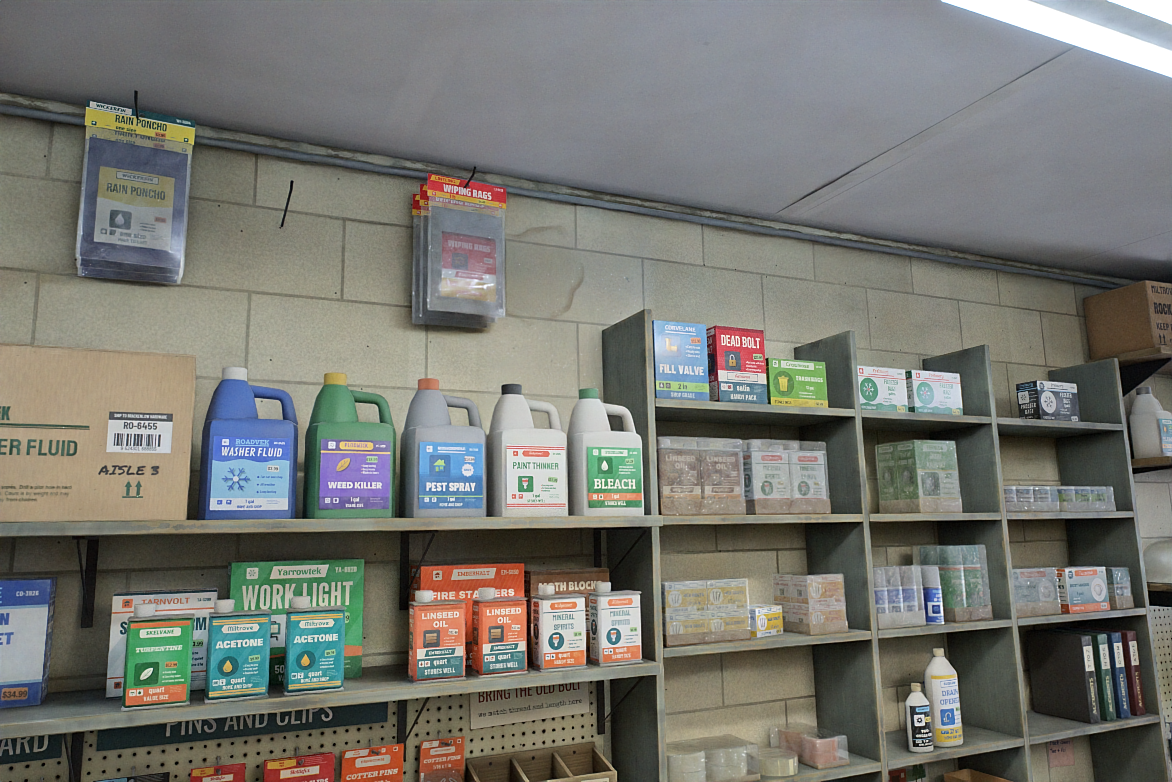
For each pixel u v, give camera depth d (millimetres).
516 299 2177
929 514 2327
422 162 2113
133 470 1474
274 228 1950
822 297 2610
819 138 2029
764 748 2269
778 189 2330
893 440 2638
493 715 1954
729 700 2248
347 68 1687
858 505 2246
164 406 1510
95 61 1646
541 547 2097
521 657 1743
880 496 2487
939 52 1670
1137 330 2934
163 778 1636
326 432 1619
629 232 2354
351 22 1537
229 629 1525
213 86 1745
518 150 2063
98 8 1483
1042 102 1876
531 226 2229
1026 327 2983
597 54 1655
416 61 1667
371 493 1635
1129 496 2706
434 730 1896
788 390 2226
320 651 1585
